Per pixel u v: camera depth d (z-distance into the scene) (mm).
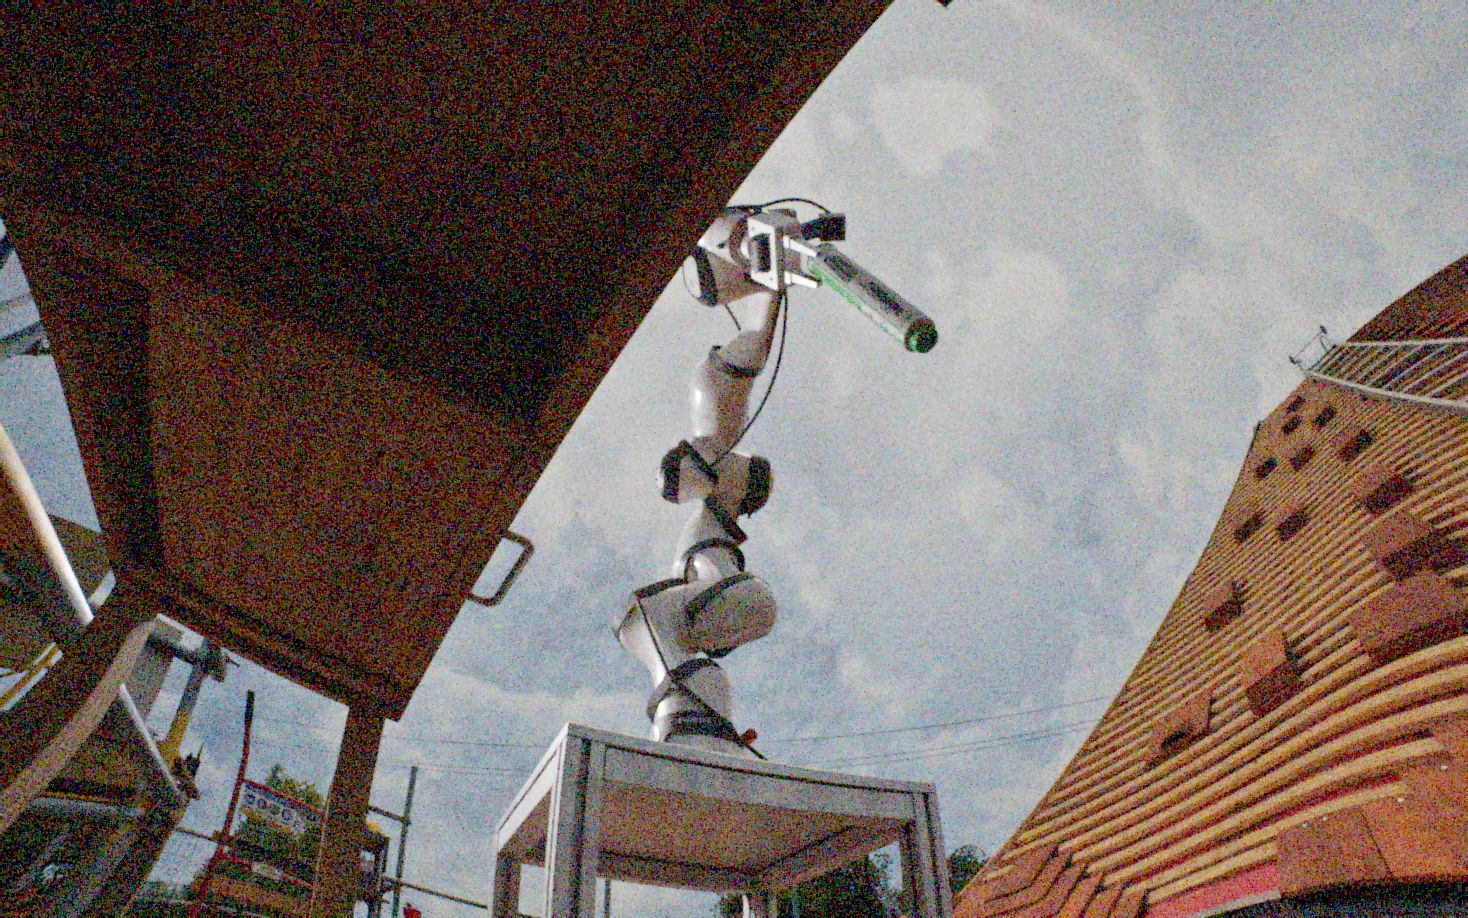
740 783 693
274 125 362
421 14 327
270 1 304
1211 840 1179
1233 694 1712
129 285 389
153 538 595
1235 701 1698
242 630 599
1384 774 945
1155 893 1157
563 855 555
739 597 1046
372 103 367
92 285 347
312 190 406
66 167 293
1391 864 764
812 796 719
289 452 447
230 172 380
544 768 708
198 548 528
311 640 631
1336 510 2052
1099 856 1567
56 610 557
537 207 439
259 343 360
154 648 1479
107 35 283
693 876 986
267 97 346
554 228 451
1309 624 1603
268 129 363
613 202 439
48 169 284
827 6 263
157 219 388
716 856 961
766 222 932
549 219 446
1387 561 1376
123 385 438
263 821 4199
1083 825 1784
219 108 345
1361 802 910
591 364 402
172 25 308
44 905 1120
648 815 815
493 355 478
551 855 571
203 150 364
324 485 472
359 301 428
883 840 807
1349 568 1627
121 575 545
